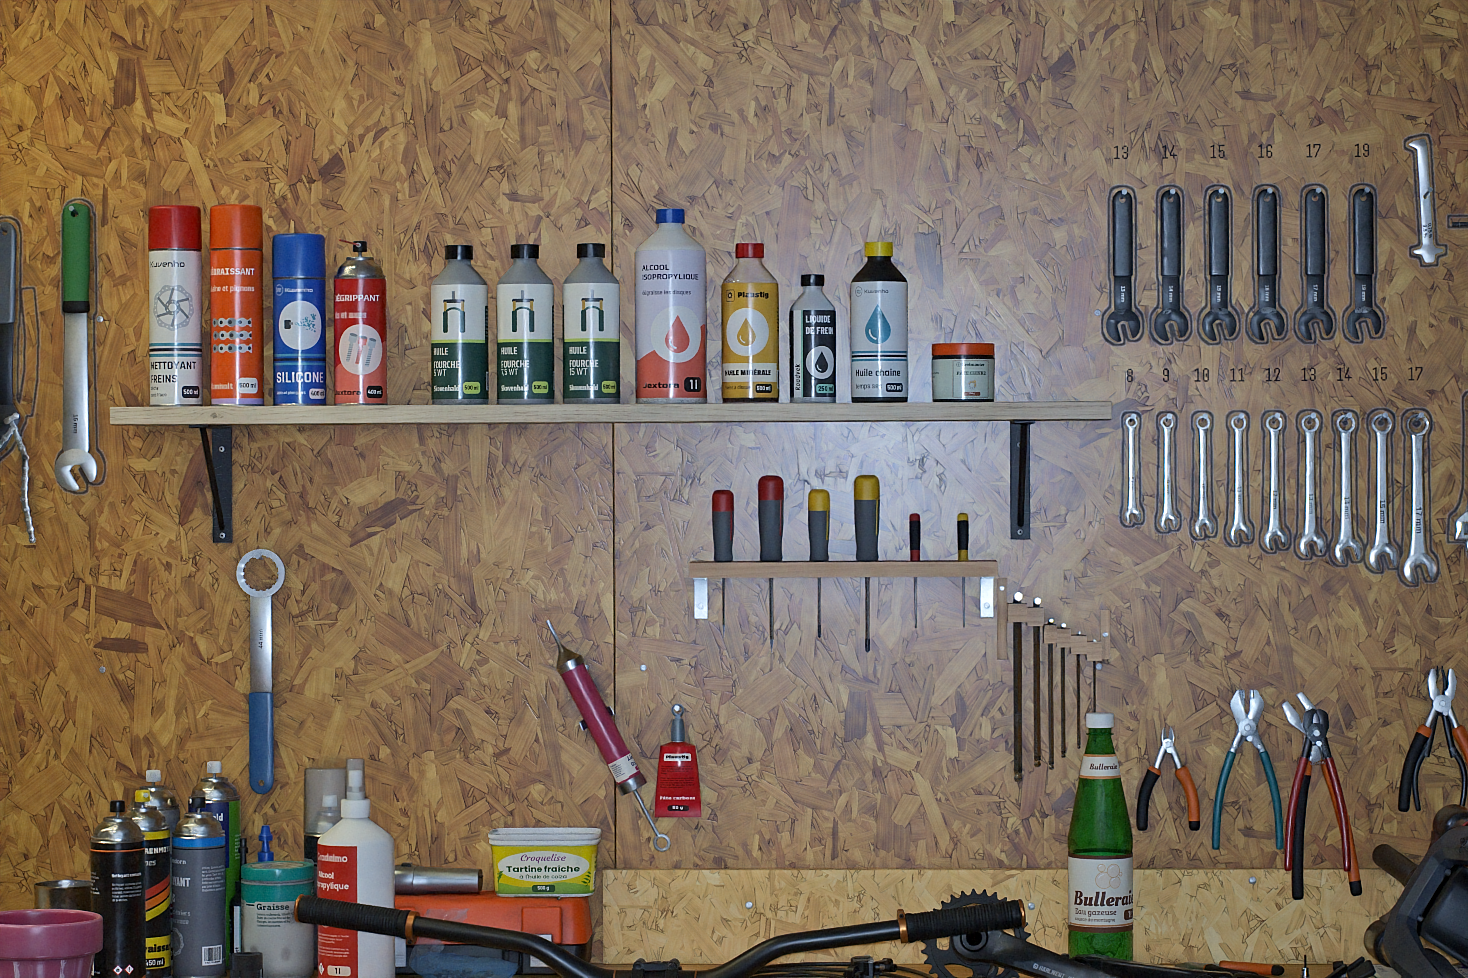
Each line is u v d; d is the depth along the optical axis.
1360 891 4.265
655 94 4.333
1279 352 4.310
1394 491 4.307
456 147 4.343
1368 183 4.303
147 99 4.356
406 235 4.346
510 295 4.242
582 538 4.343
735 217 4.331
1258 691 4.316
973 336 4.323
